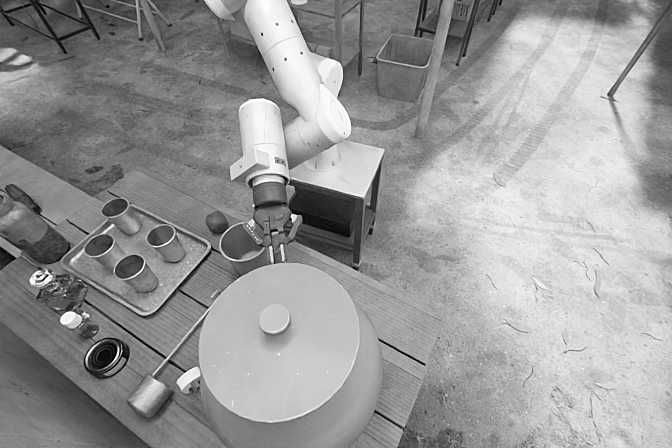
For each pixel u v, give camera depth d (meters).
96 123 2.555
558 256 1.839
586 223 1.971
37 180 1.582
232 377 0.439
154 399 0.685
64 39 3.357
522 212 2.022
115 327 0.830
